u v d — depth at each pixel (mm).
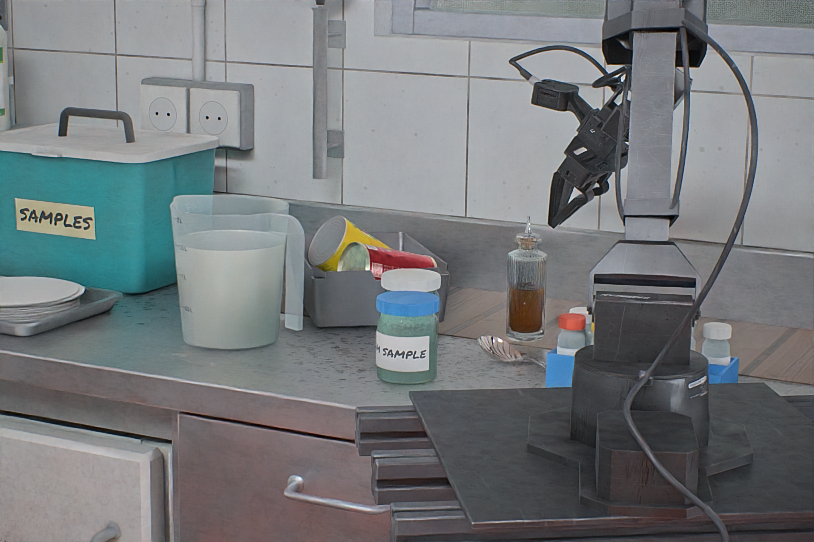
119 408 2030
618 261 1553
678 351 1542
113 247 2337
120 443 2024
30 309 2148
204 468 1961
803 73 2159
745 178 2218
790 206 2198
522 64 2328
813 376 1979
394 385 1925
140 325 2179
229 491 1951
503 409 1680
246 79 2528
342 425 1854
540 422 1610
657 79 1598
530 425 1600
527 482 1469
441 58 2380
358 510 1828
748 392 1752
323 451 1883
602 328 1547
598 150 2015
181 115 2540
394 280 2027
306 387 1912
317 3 2388
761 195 2213
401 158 2437
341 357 2040
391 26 2467
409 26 2454
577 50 2026
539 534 1422
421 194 2433
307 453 1893
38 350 2052
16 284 2241
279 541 1932
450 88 2382
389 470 1533
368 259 2171
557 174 2024
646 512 1388
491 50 2344
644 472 1390
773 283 2209
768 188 2207
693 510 1390
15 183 2392
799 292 2195
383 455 1556
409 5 2448
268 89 2515
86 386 2003
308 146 2502
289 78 2495
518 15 2377
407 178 2439
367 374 1968
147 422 2015
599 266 1555
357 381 1939
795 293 2198
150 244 2342
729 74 2202
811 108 2163
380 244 2278
